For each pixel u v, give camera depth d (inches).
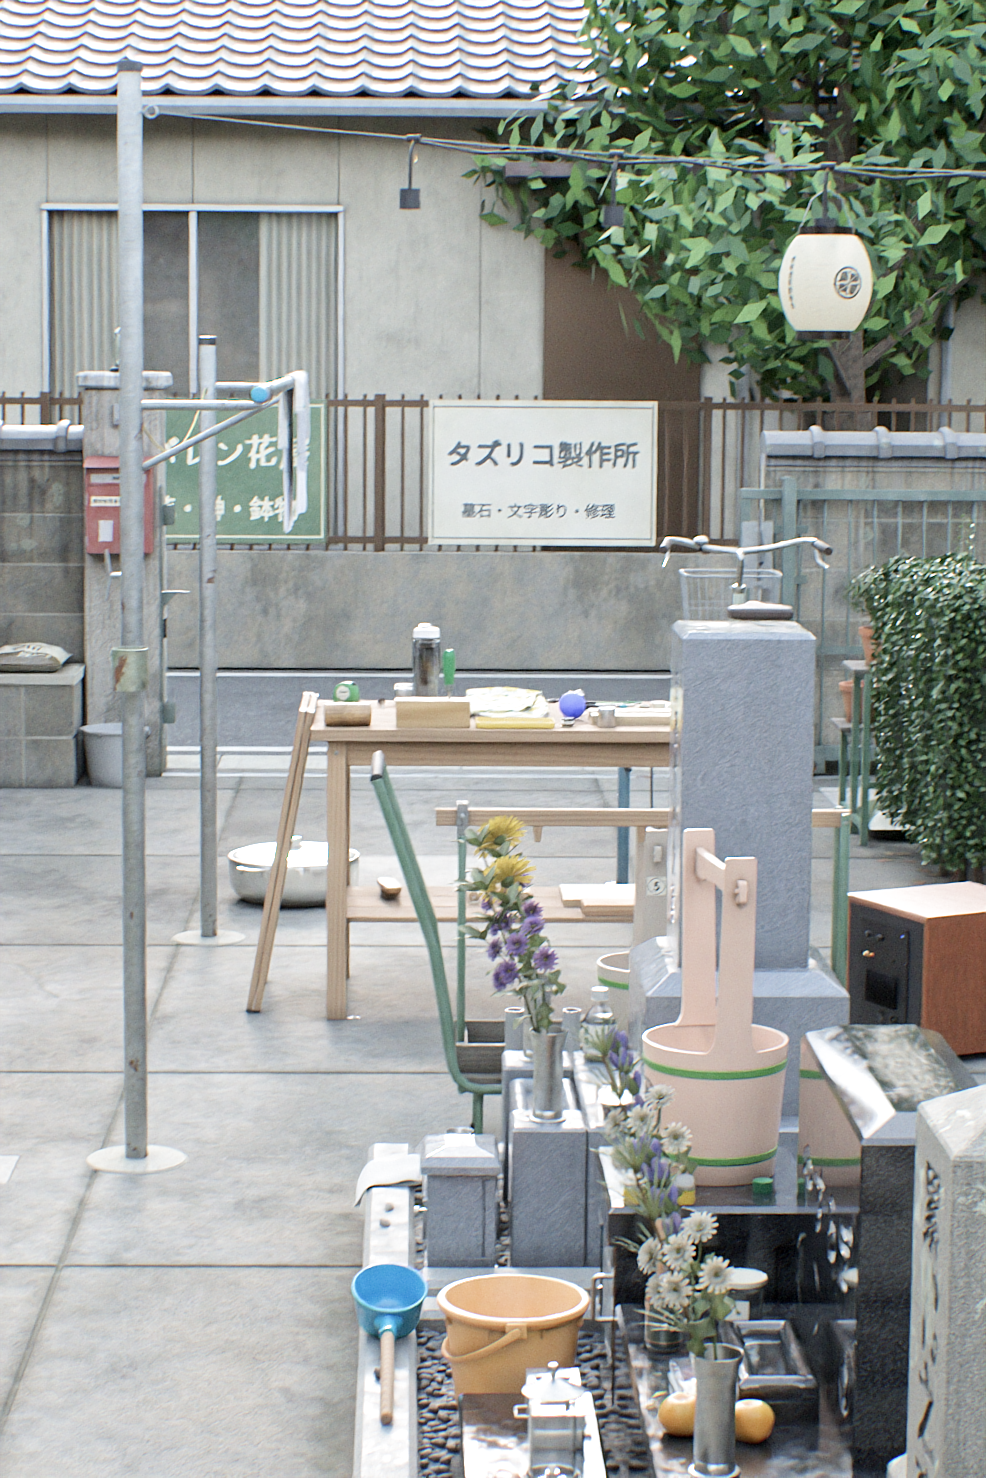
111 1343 207.33
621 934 351.76
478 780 473.06
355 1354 205.60
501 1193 227.26
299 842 370.37
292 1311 214.58
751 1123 184.41
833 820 254.88
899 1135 151.22
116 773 461.84
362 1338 190.65
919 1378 120.87
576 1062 225.61
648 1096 169.45
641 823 254.46
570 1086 220.75
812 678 209.90
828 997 209.45
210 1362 203.70
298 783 306.24
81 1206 240.59
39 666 460.30
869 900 294.84
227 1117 267.82
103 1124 265.02
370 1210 218.08
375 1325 188.74
